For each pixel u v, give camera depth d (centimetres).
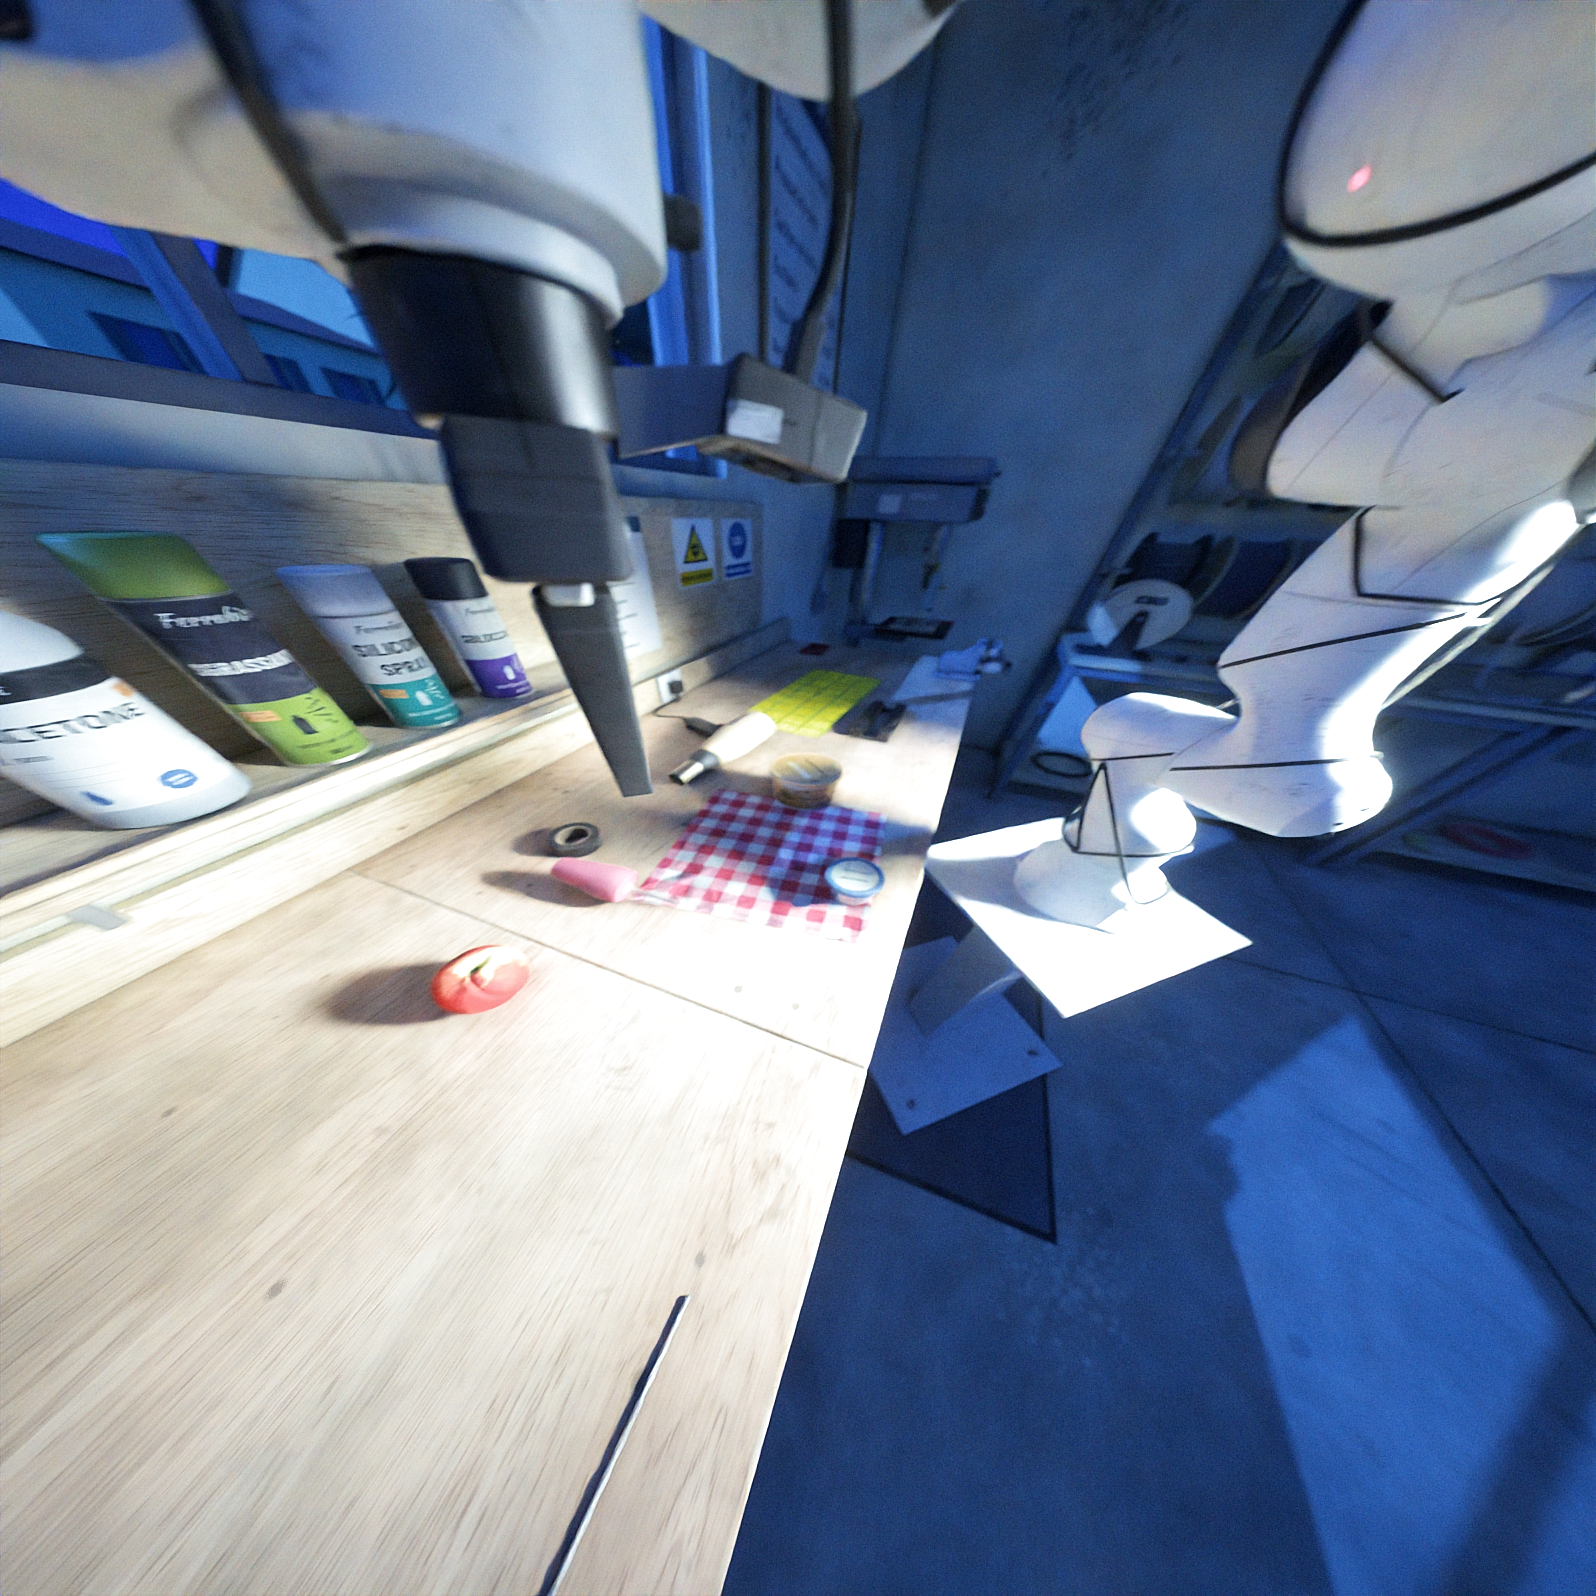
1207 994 129.0
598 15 7.4
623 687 14.9
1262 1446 65.8
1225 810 41.4
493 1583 19.6
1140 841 50.1
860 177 104.8
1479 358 20.4
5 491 29.2
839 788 76.6
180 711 39.1
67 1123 32.9
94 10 6.0
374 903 51.4
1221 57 103.3
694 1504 21.3
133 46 6.2
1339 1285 80.2
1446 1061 115.2
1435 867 182.7
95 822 33.2
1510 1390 71.0
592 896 53.6
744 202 77.2
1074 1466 63.8
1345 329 23.8
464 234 8.4
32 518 30.3
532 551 9.8
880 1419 66.5
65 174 8.4
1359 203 14.5
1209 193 115.5
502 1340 25.2
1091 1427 66.6
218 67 6.2
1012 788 223.1
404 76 6.6
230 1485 21.3
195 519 36.3
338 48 6.4
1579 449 19.6
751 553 116.7
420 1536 20.4
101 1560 19.7
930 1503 61.0
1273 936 148.4
